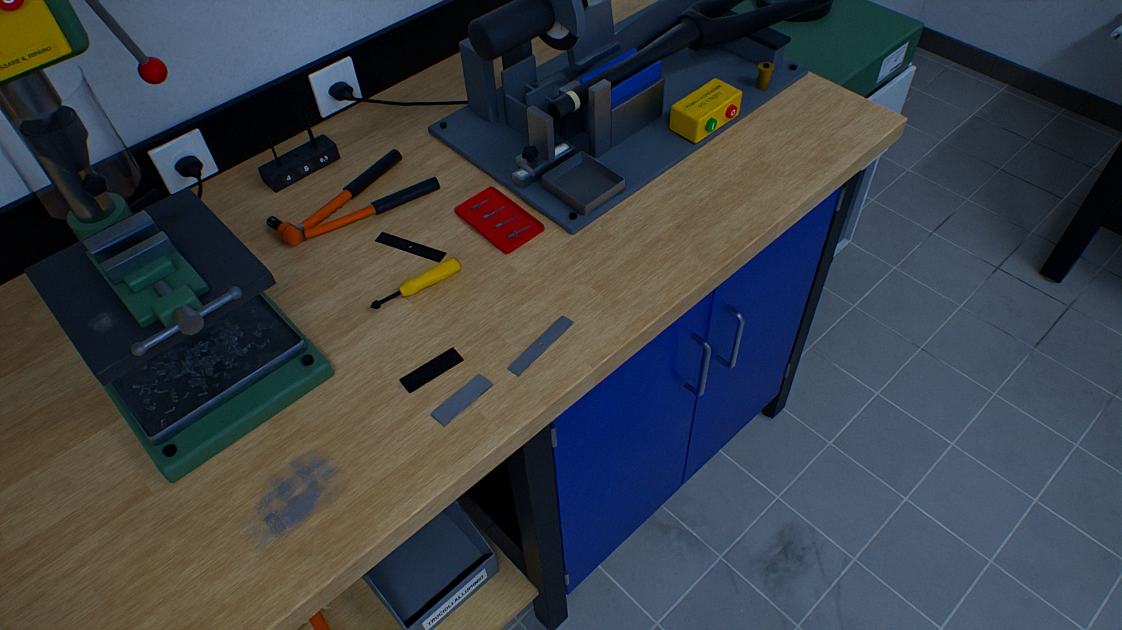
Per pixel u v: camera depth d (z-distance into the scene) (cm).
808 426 194.9
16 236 108.1
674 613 166.5
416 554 153.3
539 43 146.4
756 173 120.6
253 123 123.8
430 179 119.0
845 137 125.5
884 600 166.8
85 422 95.0
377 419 94.0
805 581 170.0
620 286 106.5
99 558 83.8
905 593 167.6
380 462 90.2
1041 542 173.9
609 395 116.2
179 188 120.1
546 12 105.6
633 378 119.1
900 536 175.8
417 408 94.8
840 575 170.6
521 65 122.9
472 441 91.6
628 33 135.0
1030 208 242.4
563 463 118.3
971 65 290.3
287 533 84.9
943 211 242.8
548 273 108.5
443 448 91.1
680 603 167.8
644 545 176.4
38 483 89.9
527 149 116.2
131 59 108.5
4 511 87.7
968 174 253.5
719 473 187.4
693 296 106.9
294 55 125.4
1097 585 167.4
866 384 202.4
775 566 172.3
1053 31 264.1
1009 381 201.5
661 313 103.2
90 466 91.1
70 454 92.2
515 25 103.2
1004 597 166.4
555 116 116.1
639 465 143.7
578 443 118.1
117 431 94.1
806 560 173.0
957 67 292.2
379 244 113.2
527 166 116.7
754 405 176.9
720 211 115.4
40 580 82.4
